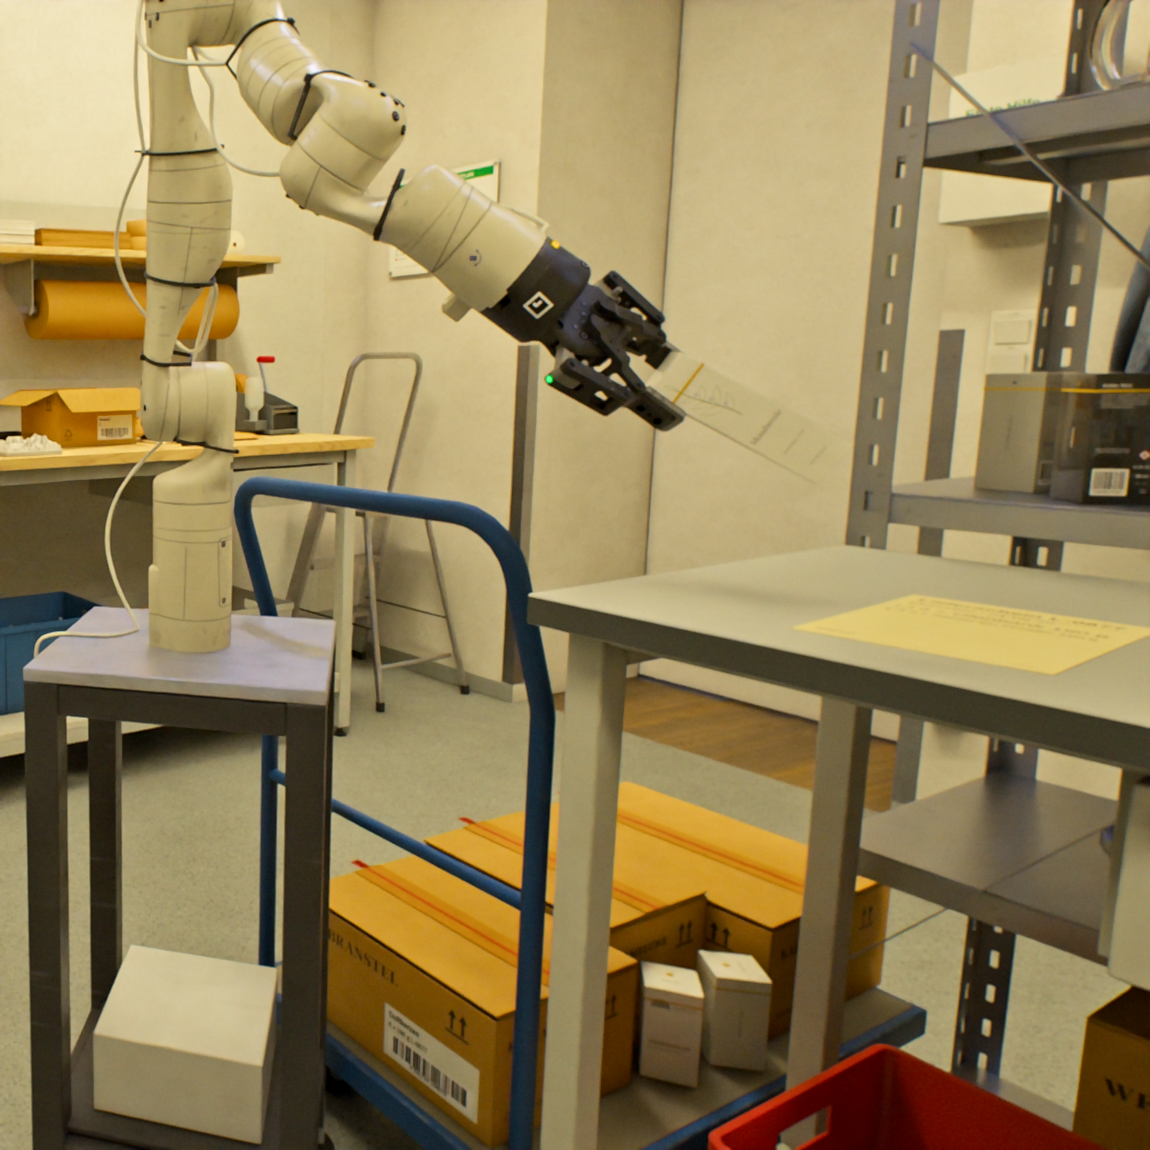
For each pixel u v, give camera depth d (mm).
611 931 1355
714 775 2788
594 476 3459
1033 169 1227
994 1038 1404
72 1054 1373
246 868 2313
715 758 2907
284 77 873
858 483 1137
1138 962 608
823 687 719
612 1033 1297
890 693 683
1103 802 1270
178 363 1154
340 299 3807
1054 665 684
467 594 3542
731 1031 1347
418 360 3507
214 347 3533
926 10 1053
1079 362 1278
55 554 3408
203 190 1073
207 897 2189
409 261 3641
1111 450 987
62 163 3257
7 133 3166
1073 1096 1559
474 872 1187
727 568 1023
